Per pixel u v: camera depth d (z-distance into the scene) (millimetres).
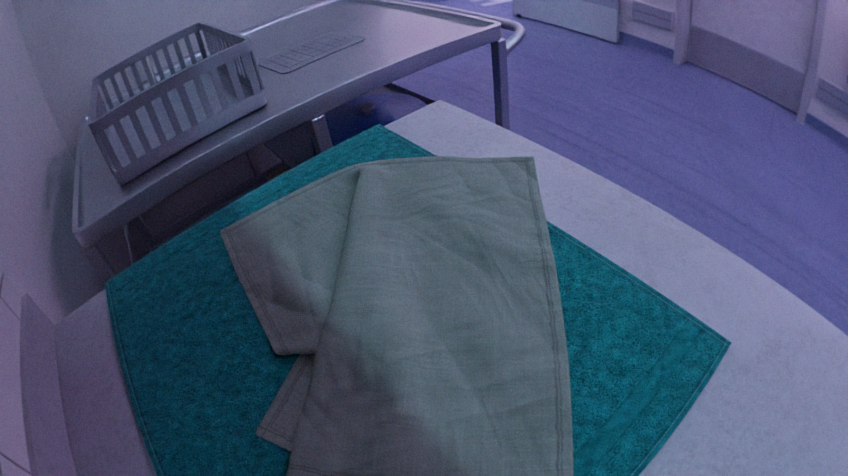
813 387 231
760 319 294
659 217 402
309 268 404
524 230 405
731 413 244
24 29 635
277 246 432
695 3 2411
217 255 436
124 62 710
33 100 661
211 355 343
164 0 876
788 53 1977
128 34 858
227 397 312
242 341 352
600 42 3078
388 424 279
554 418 272
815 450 192
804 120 2021
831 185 1608
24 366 273
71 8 708
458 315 347
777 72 2133
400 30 806
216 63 541
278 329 357
